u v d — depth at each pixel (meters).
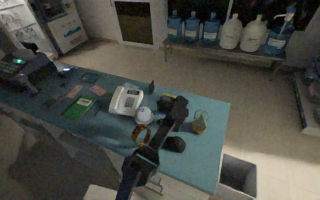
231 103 2.278
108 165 1.648
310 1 2.140
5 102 1.266
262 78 2.628
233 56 2.955
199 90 2.521
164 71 2.959
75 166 1.765
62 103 1.212
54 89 1.344
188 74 2.843
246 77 2.675
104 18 3.617
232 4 2.492
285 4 2.249
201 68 2.949
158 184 0.855
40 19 3.168
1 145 2.037
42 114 1.143
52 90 1.336
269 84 2.512
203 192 0.756
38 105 1.214
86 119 1.081
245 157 1.709
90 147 1.403
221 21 2.711
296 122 1.982
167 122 0.612
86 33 4.169
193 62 3.112
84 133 0.999
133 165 0.497
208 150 0.863
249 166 1.355
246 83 2.566
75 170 1.733
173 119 0.615
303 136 1.844
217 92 2.461
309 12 2.209
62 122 1.076
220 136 0.919
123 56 3.473
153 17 3.113
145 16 3.178
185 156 0.848
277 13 2.343
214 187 0.733
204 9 2.700
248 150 1.762
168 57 3.311
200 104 1.109
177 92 1.213
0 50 3.165
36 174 1.735
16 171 1.778
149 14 3.116
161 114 1.068
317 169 1.590
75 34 3.777
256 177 1.239
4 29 2.628
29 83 1.254
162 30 3.214
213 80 2.676
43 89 1.355
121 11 3.329
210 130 0.952
